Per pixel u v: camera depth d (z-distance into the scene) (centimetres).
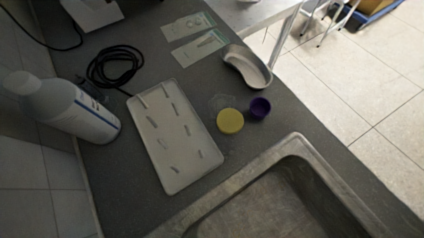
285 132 47.2
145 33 64.1
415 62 170.4
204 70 56.5
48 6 70.6
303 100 154.1
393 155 133.2
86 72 55.4
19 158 30.5
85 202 38.7
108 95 52.8
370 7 170.7
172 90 52.9
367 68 168.4
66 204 34.0
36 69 49.4
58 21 67.0
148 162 44.2
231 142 46.2
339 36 187.1
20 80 27.3
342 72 166.8
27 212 27.1
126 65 57.7
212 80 54.8
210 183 41.9
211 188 41.4
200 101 51.6
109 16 62.8
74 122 34.4
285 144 45.5
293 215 54.5
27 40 53.8
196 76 55.5
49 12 69.1
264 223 53.6
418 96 154.6
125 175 42.9
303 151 44.7
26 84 27.2
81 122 35.5
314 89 158.9
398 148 135.5
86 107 35.4
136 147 45.9
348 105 151.6
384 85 159.9
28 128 35.5
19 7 61.3
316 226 53.2
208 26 65.2
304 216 54.3
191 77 55.4
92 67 57.5
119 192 41.3
